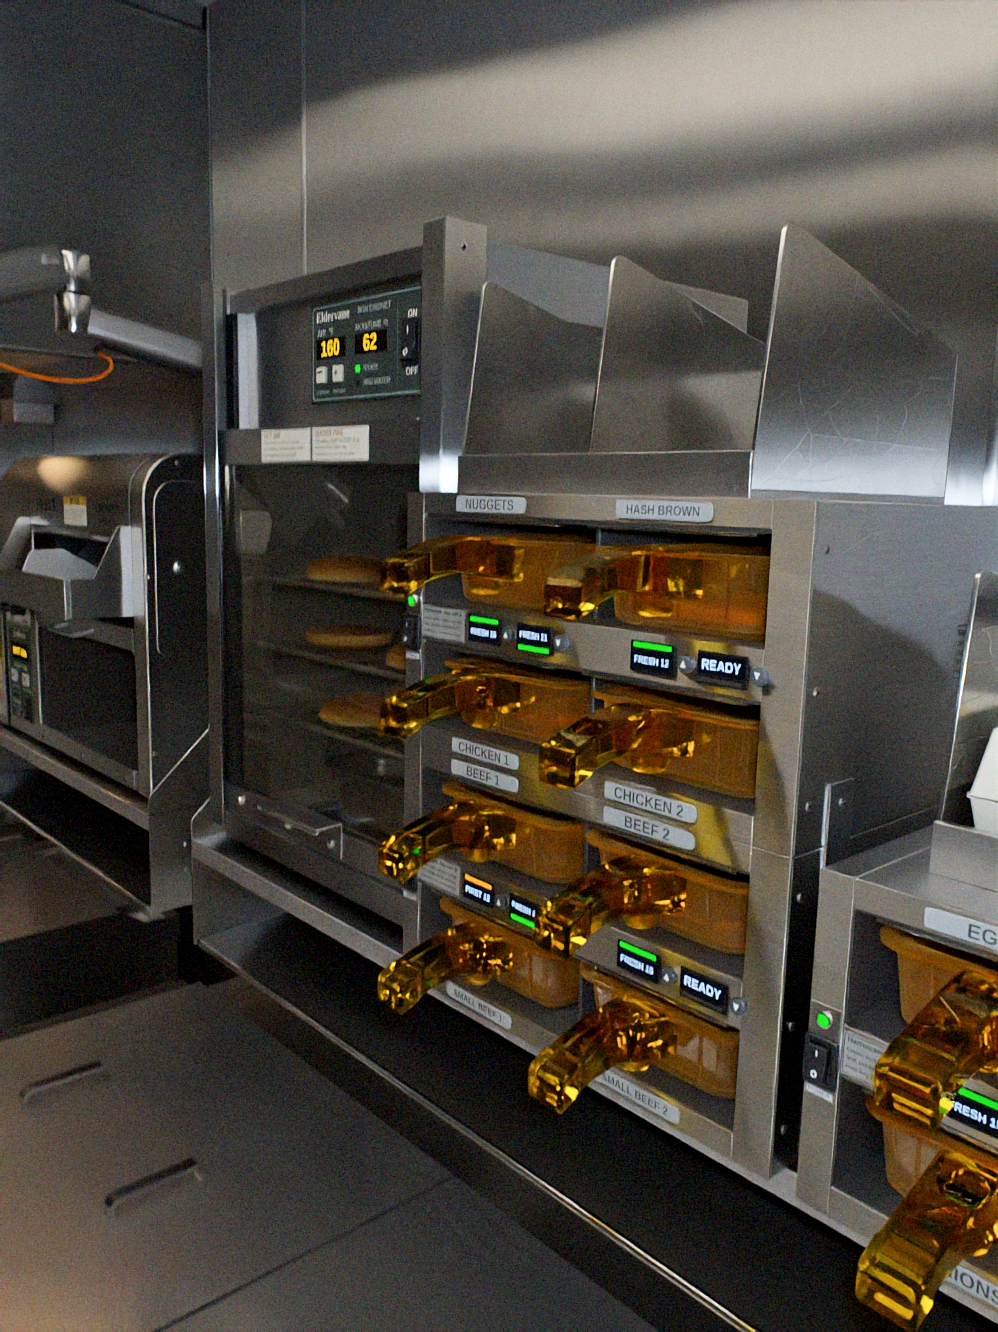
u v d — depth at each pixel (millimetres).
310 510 1303
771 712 639
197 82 2037
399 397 1017
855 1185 640
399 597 1049
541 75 1408
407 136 1624
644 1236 807
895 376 791
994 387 1008
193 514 1416
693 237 1250
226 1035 1741
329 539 1327
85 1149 1432
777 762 639
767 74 1160
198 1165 1366
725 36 1195
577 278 993
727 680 659
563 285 982
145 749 1429
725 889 793
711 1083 748
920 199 1047
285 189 1889
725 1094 734
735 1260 784
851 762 671
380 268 995
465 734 862
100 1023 1769
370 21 1667
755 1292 753
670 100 1258
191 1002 1850
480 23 1485
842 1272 775
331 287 1057
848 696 657
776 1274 771
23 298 1570
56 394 2740
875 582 661
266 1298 1176
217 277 2097
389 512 1382
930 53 1027
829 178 1116
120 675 1816
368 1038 1090
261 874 1186
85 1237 1265
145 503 1372
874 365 769
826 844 660
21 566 1684
